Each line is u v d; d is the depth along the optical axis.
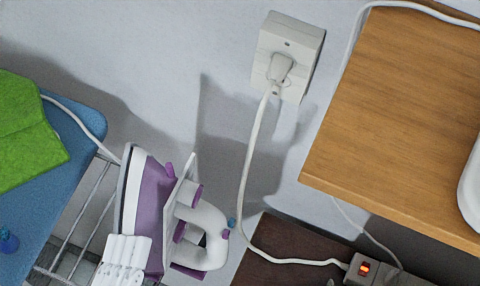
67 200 1.051
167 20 0.934
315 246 1.225
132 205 0.856
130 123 1.220
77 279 1.900
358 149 0.651
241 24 0.879
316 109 0.966
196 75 1.016
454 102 0.671
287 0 0.809
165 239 0.883
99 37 1.033
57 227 1.867
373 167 0.645
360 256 1.188
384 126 0.660
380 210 0.640
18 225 1.025
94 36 1.036
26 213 1.031
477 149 0.622
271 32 0.820
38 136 1.070
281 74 0.837
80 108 1.092
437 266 1.197
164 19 0.934
